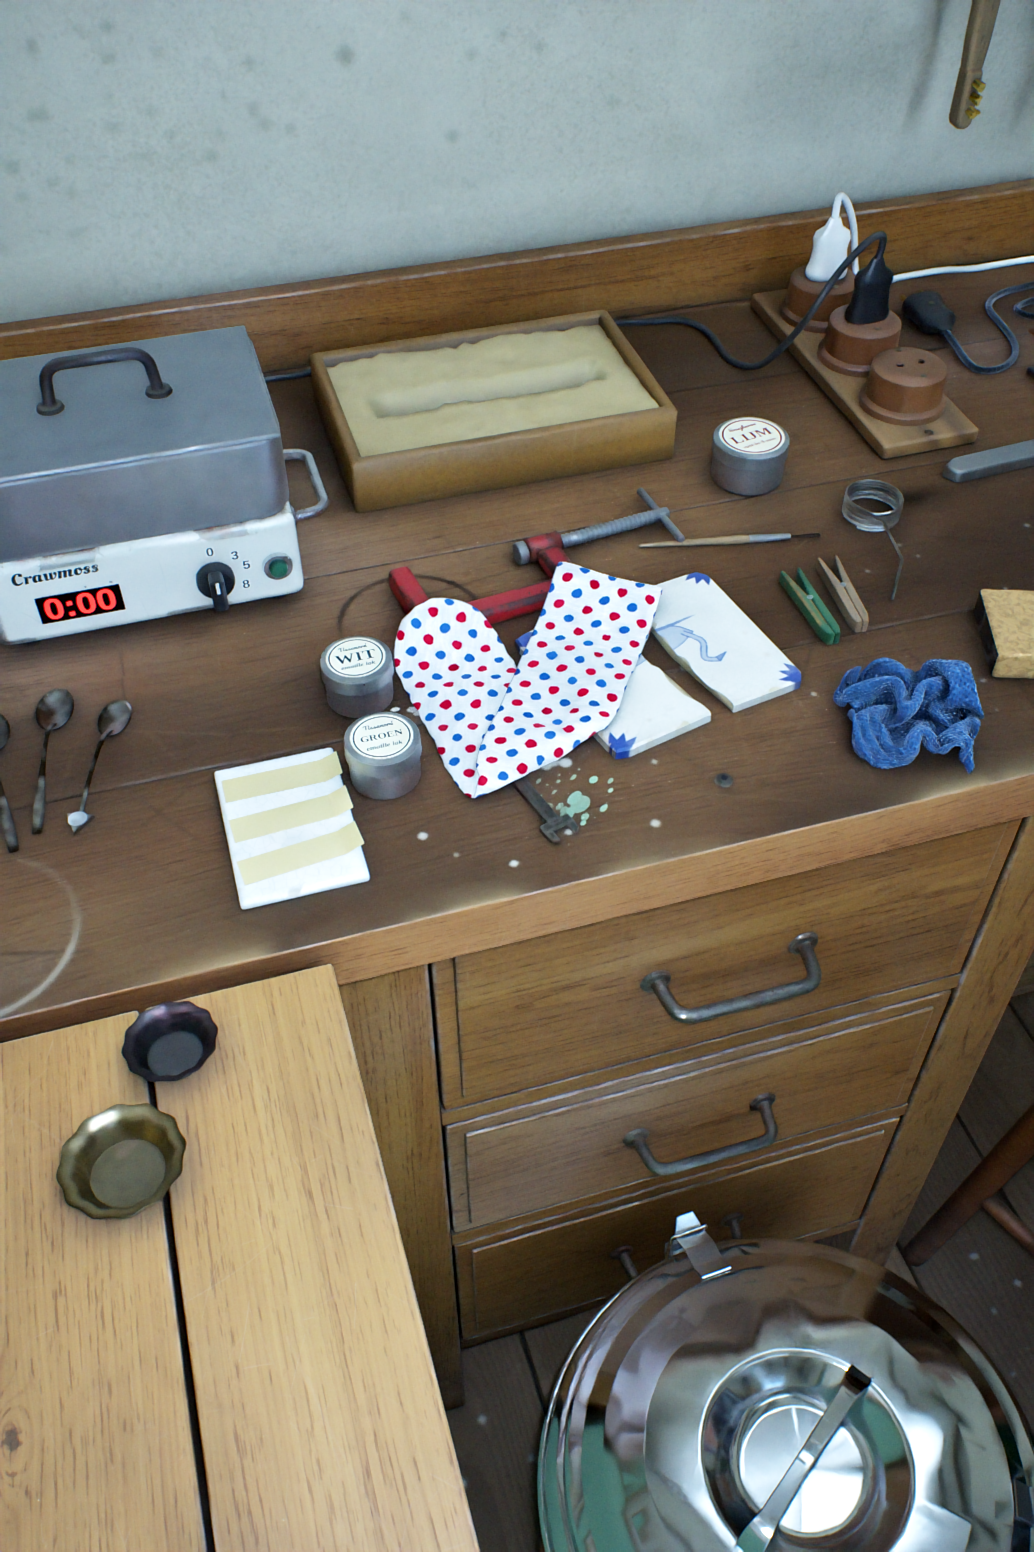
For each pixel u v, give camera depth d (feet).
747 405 3.719
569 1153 3.489
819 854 2.738
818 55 3.831
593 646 2.976
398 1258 2.059
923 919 3.172
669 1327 3.350
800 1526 3.087
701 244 3.955
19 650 3.025
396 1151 3.225
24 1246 2.073
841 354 3.727
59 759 2.789
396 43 3.482
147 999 2.434
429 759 2.788
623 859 2.601
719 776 2.742
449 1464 1.858
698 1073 3.389
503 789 2.728
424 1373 1.942
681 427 3.644
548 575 3.175
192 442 2.787
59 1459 1.864
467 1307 4.027
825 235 3.778
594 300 3.982
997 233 4.228
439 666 2.970
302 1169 2.160
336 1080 2.271
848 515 3.333
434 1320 4.006
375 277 3.754
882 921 3.124
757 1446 3.205
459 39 3.520
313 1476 1.848
